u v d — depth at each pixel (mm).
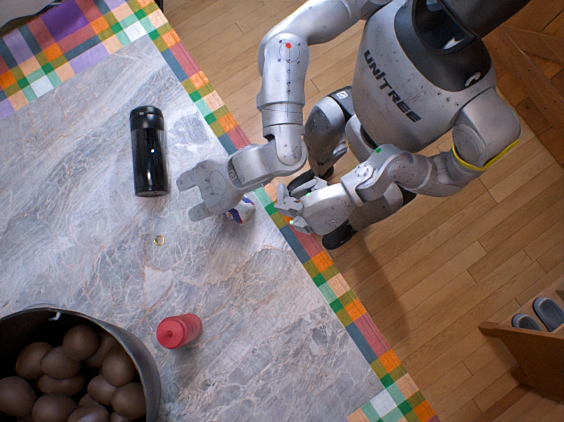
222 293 925
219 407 887
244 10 1895
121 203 953
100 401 785
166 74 1003
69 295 919
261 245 942
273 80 626
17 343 787
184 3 1896
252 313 919
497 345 1680
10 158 966
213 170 678
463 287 1714
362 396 895
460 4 476
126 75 1001
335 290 930
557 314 1528
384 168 756
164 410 885
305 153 642
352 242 1737
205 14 1889
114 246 937
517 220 1762
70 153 969
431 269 1724
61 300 917
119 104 990
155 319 914
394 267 1723
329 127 1095
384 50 681
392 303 1700
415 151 833
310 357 906
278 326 915
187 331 760
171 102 992
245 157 617
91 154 970
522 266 1731
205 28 1878
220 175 670
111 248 936
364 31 712
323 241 1717
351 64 1861
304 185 841
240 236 945
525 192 1781
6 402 754
